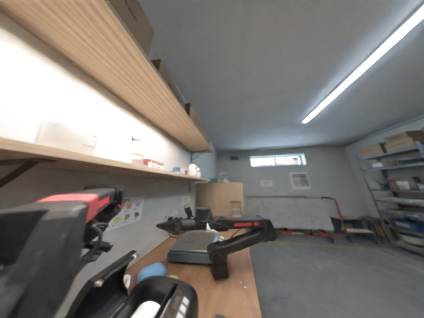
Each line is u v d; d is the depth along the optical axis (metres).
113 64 0.392
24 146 0.167
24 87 0.296
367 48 0.862
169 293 0.295
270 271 1.385
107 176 0.471
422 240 1.633
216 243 0.512
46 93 0.331
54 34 0.314
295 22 0.719
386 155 1.980
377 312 0.931
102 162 0.264
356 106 1.507
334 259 1.591
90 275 0.395
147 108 0.616
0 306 0.075
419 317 0.893
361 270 1.384
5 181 0.212
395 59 0.940
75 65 0.394
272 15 0.688
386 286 1.165
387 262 1.518
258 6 0.652
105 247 0.296
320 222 2.357
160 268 0.453
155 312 0.267
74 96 0.390
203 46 0.837
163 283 0.309
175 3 0.638
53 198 0.153
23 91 0.294
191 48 0.848
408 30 0.730
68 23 0.293
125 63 0.390
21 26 0.297
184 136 0.972
